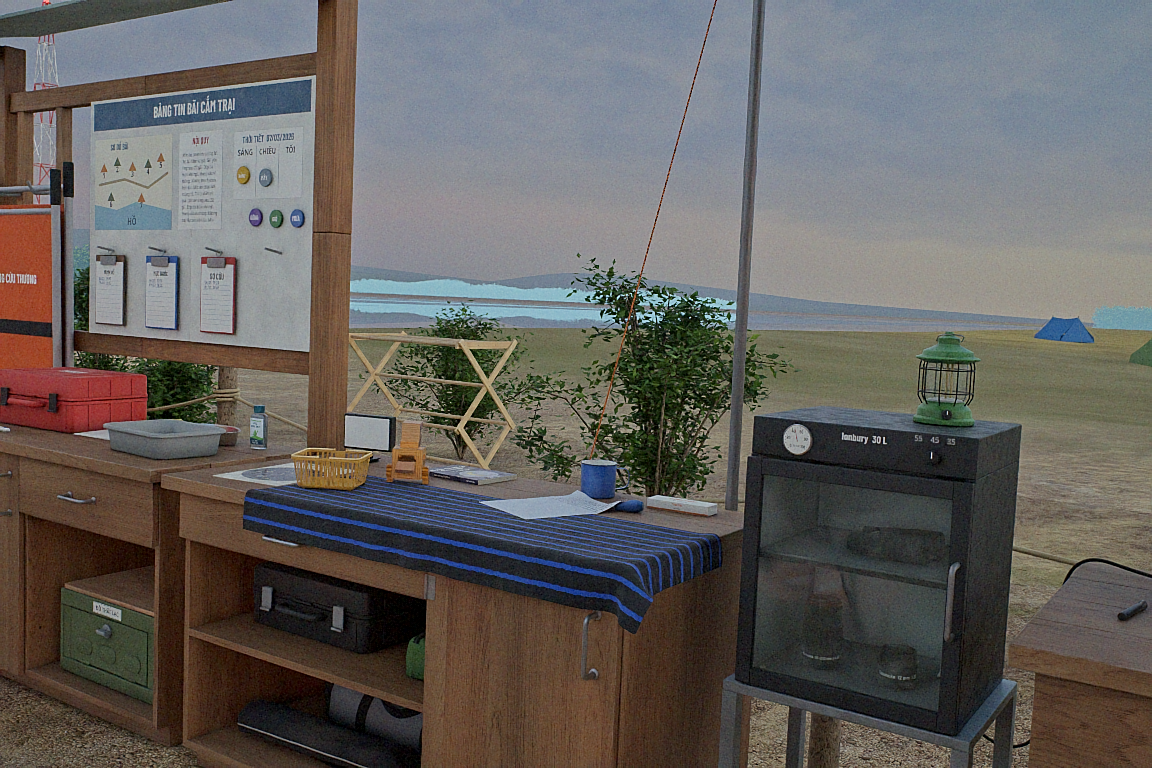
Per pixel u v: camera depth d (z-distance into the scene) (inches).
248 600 113.34
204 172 135.47
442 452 340.14
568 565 78.13
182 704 114.47
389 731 108.61
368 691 93.45
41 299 152.13
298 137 125.60
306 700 120.09
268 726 105.96
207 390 262.39
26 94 158.75
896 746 122.47
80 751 111.83
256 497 97.34
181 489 103.76
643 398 202.80
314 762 104.33
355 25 123.48
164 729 114.03
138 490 110.79
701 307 206.53
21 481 123.38
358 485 101.37
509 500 99.27
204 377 274.32
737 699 82.17
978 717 76.92
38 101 157.04
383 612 102.74
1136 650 60.29
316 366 125.17
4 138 161.15
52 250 149.07
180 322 139.43
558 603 78.63
